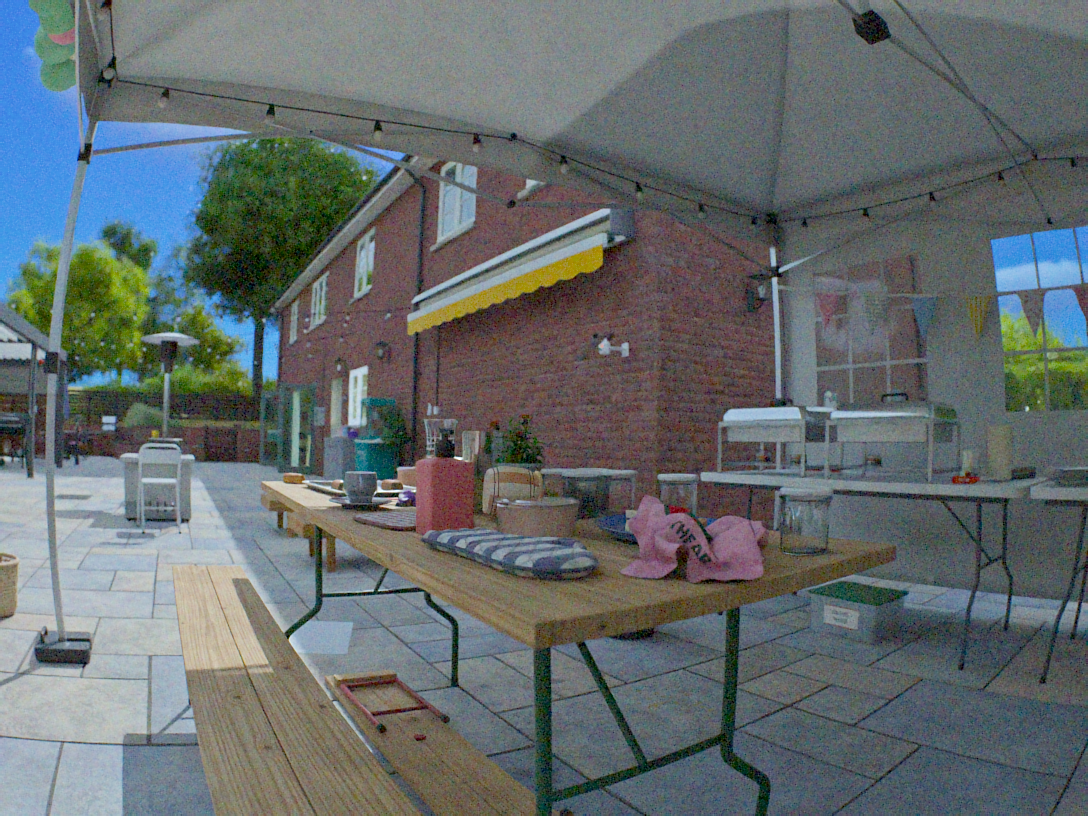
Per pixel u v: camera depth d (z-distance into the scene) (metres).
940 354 3.022
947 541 2.928
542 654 0.847
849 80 2.591
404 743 1.715
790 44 2.567
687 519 0.800
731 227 3.902
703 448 5.018
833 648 2.523
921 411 2.330
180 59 2.190
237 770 0.726
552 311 6.070
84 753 1.325
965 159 2.705
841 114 2.849
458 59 2.524
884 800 1.224
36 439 12.455
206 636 1.287
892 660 2.255
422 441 8.752
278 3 2.047
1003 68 1.950
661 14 2.357
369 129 2.702
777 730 1.776
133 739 1.493
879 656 2.329
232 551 4.658
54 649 1.899
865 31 1.310
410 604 3.487
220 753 0.766
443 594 0.762
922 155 2.843
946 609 2.863
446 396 8.109
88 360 33.167
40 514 5.354
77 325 36.683
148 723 1.632
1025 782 1.066
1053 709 1.408
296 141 22.135
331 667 2.392
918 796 1.195
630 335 5.082
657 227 4.848
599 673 1.054
